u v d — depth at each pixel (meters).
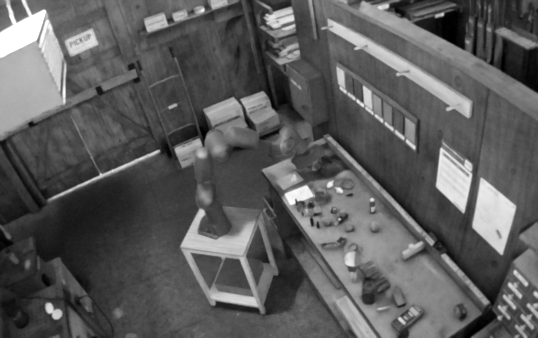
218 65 4.473
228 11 4.174
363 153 2.626
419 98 1.822
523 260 1.320
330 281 2.876
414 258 2.128
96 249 3.831
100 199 4.381
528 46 3.459
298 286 3.172
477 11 4.534
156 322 3.126
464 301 1.866
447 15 5.163
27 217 4.389
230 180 4.227
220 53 4.404
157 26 3.841
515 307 1.380
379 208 2.438
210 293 3.068
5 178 4.092
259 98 4.694
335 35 2.316
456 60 1.485
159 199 4.208
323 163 2.820
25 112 1.495
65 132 4.227
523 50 4.149
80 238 3.981
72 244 3.935
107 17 3.773
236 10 4.201
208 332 2.995
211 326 3.031
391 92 2.028
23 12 3.301
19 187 4.174
